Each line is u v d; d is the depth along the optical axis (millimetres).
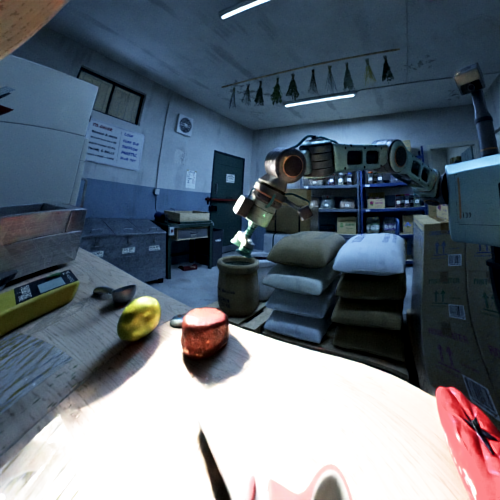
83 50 2102
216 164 4240
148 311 336
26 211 733
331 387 261
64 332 366
